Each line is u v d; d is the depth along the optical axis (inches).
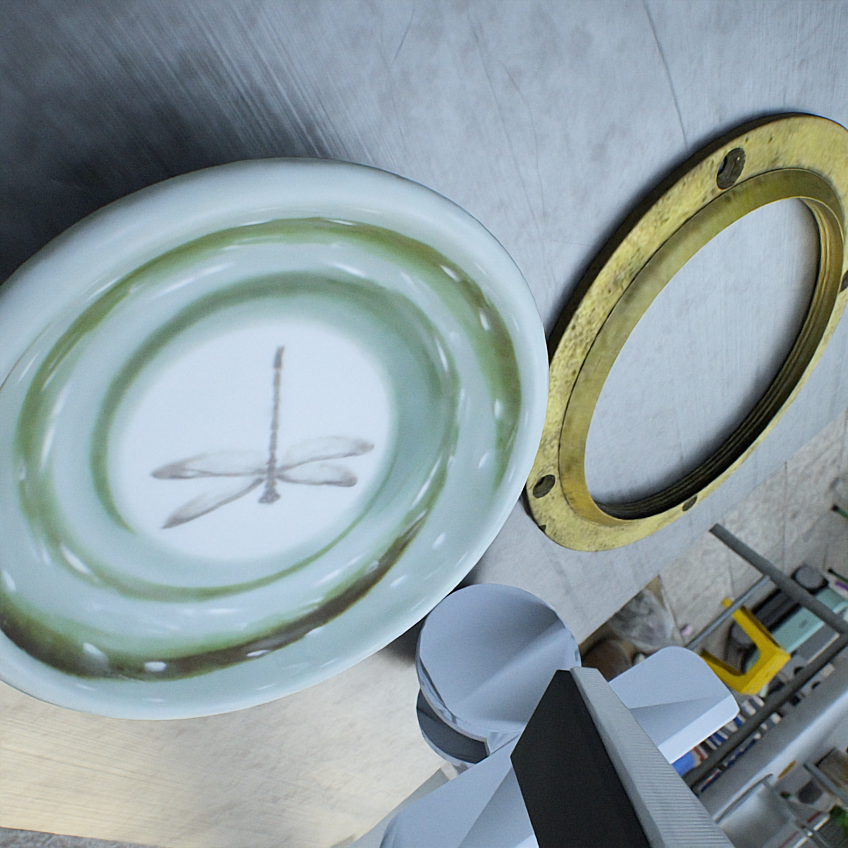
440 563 5.56
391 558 5.55
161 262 3.17
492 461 5.24
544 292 5.48
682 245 5.77
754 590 41.68
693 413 8.07
